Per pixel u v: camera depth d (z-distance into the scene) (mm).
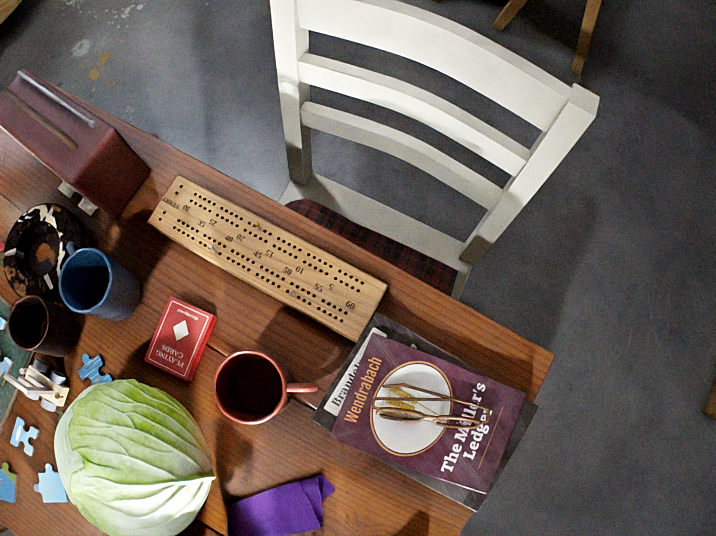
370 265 636
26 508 543
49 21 1628
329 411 563
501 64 484
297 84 667
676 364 1337
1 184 659
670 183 1486
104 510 416
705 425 1287
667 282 1400
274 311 620
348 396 552
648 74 1599
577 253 1417
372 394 553
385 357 563
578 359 1341
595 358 1342
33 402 581
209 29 1594
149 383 595
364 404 551
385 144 741
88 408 453
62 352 577
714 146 1534
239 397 590
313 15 539
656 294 1390
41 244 612
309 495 562
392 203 1442
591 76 1579
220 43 1577
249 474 571
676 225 1449
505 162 625
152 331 611
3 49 1597
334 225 883
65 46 1591
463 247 926
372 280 611
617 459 1268
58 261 582
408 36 521
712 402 1273
